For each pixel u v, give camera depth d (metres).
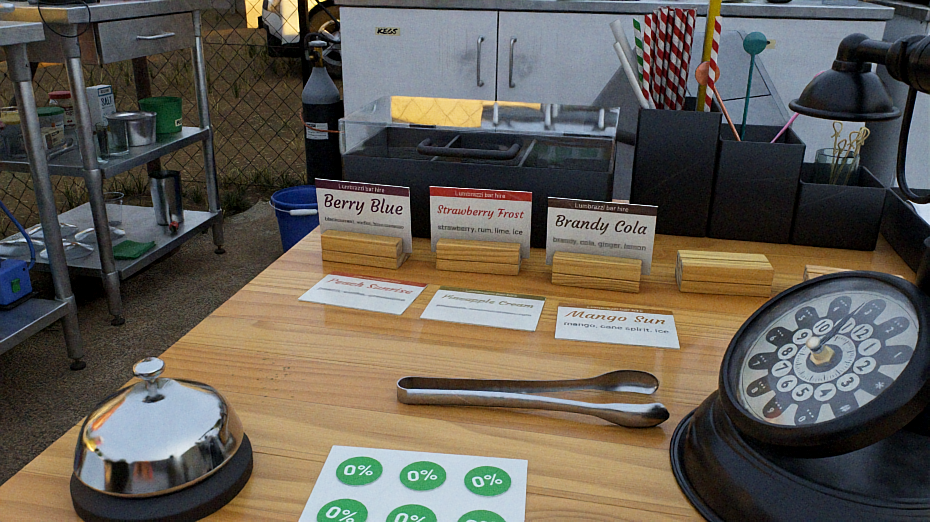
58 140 2.318
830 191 0.691
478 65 2.195
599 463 0.403
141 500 0.351
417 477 0.387
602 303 0.590
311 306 0.578
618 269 0.604
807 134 2.113
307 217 2.585
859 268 0.664
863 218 0.694
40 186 1.792
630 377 0.469
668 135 0.704
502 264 0.637
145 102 2.518
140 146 2.317
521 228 0.637
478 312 0.569
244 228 3.012
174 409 0.362
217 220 2.680
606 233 0.610
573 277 0.616
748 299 0.600
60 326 2.205
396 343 0.525
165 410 0.360
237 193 3.356
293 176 3.540
